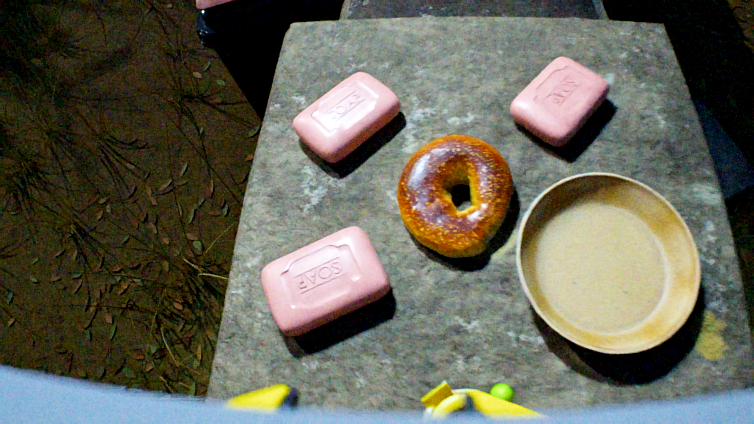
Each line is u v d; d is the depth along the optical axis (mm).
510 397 295
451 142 400
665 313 324
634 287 344
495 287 367
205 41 1014
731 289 332
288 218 422
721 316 323
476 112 448
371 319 369
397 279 382
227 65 1106
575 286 353
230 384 358
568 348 335
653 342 303
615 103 433
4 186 1420
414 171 393
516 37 489
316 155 450
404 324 363
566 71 424
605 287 348
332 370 354
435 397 314
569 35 482
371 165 436
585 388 319
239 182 1333
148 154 1439
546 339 341
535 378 329
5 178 1407
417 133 446
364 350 358
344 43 518
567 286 354
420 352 351
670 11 1440
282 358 363
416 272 382
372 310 372
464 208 403
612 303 341
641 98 432
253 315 383
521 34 491
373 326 366
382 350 356
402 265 387
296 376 355
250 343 372
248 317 383
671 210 348
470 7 629
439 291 372
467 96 459
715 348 313
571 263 362
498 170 384
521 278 341
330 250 372
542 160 414
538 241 373
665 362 317
